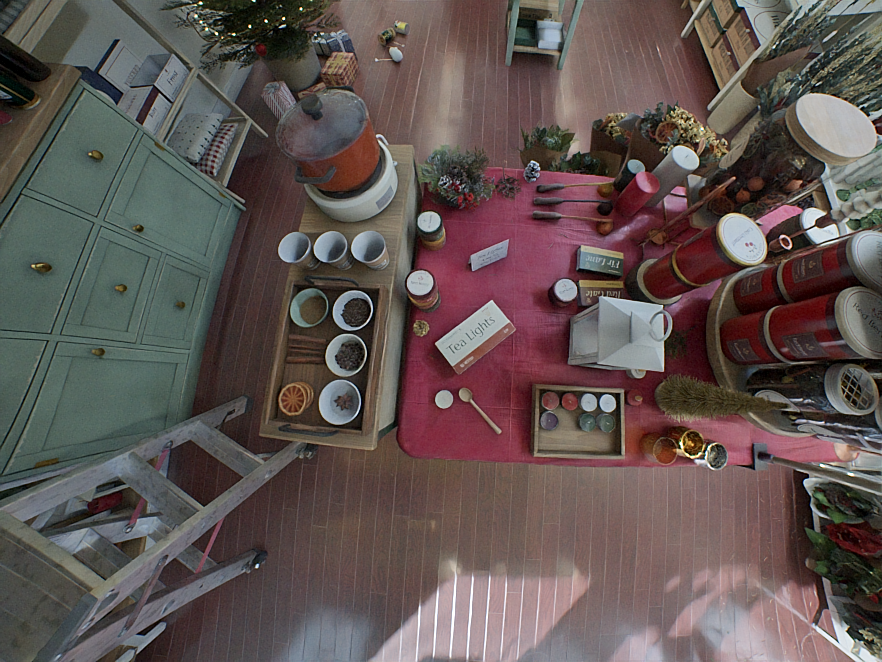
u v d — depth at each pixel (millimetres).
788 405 321
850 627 937
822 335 320
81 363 801
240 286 1431
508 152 1595
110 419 892
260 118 1700
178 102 1120
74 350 776
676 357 596
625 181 648
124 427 942
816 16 1072
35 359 689
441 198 647
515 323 617
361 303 497
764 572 1087
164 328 1113
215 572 845
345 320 484
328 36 1661
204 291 1313
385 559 1145
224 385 1317
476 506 1193
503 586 1115
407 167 571
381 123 1658
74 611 460
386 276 518
